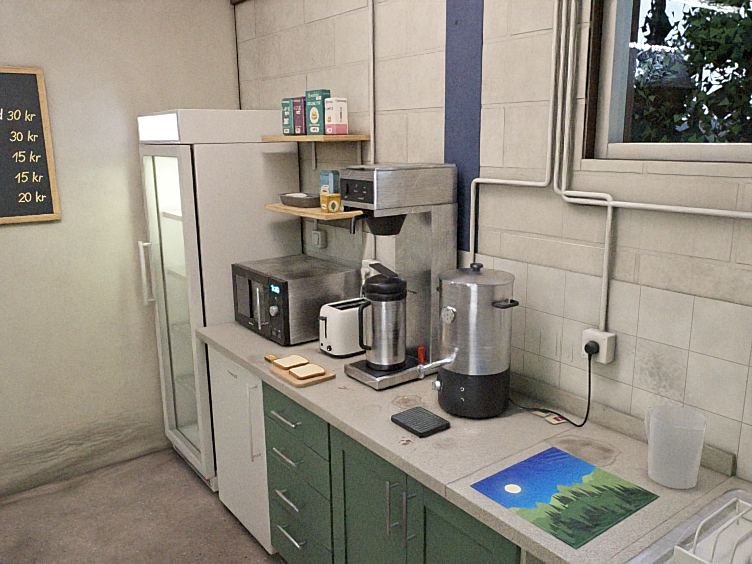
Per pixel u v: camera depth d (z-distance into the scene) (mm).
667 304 1707
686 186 1628
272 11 3178
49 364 3249
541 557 1372
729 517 1460
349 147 2808
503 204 2135
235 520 3003
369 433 1886
